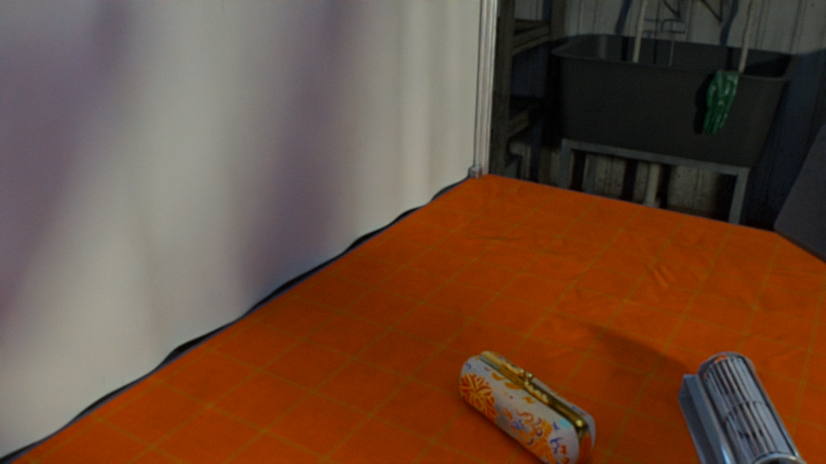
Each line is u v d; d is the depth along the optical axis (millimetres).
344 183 1017
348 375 777
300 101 903
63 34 615
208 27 744
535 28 2833
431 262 1022
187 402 732
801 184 155
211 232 814
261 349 819
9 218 605
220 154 796
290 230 945
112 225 698
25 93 596
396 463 658
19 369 644
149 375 772
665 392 760
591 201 1240
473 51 1254
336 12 919
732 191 2887
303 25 876
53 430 686
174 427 697
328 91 939
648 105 2412
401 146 1134
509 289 954
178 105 741
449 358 809
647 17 2815
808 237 150
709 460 662
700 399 703
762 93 2228
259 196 874
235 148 817
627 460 666
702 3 2705
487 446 680
